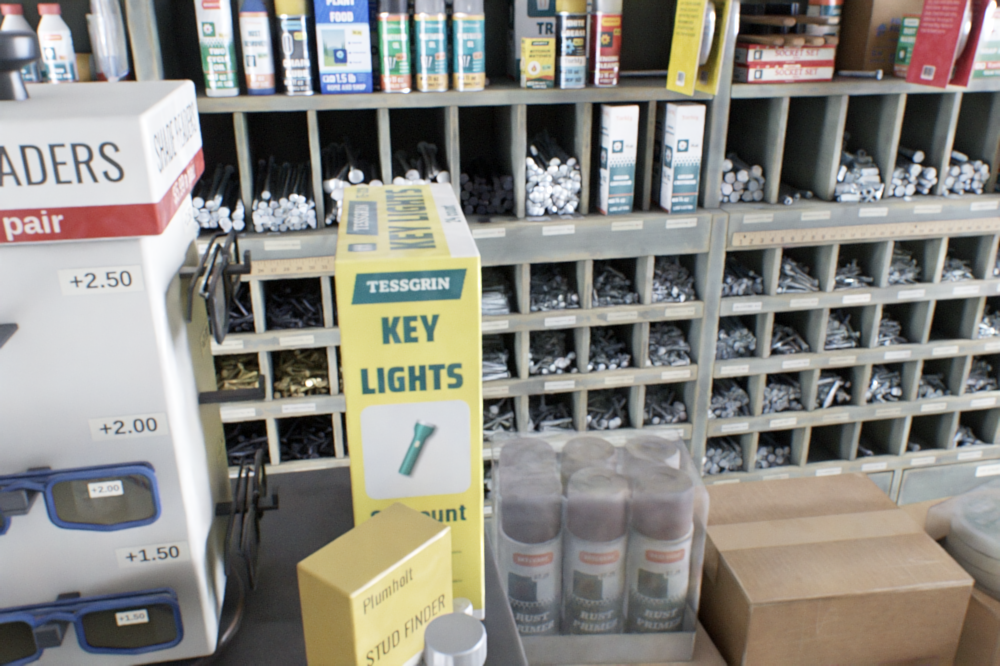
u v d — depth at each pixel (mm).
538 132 2054
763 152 1961
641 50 2028
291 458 1934
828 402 2141
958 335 2184
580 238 1830
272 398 1859
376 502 550
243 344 1773
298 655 568
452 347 517
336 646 467
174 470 480
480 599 591
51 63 1567
